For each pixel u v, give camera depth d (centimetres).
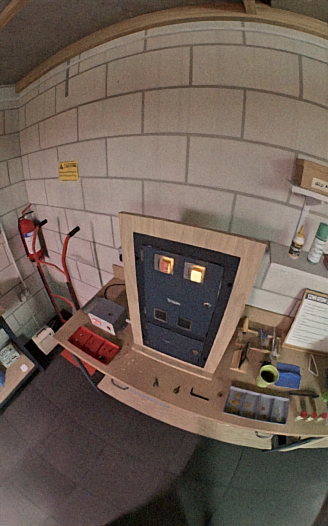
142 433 111.8
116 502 56.0
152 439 107.8
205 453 96.5
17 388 114.5
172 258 52.7
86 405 127.0
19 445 76.5
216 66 49.5
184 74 56.2
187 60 51.7
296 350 83.1
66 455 84.1
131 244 57.7
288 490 48.6
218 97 57.5
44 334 160.7
